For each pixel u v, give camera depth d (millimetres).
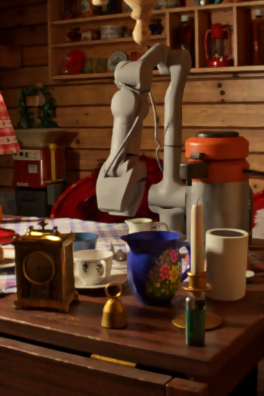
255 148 3561
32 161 3911
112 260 1247
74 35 3974
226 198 1274
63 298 1100
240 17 3408
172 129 1637
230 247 1127
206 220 1286
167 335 979
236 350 961
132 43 3877
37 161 3889
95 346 978
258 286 1227
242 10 3430
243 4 3326
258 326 1041
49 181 3820
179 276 1127
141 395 903
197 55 3503
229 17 3533
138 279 1111
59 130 3932
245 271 1155
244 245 1139
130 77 1430
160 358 919
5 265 1365
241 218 1294
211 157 1265
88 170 4193
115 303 1018
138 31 1424
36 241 1097
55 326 1029
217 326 1004
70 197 3758
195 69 3519
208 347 924
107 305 1022
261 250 1527
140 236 1180
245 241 1140
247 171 1274
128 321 1048
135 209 1432
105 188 1408
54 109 4255
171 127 1637
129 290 1226
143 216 3315
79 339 993
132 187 1401
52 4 4002
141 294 1119
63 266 1095
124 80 1440
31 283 1112
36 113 4272
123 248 1584
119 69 1444
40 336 1035
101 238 1708
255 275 1304
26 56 4328
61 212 3983
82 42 3885
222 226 1281
